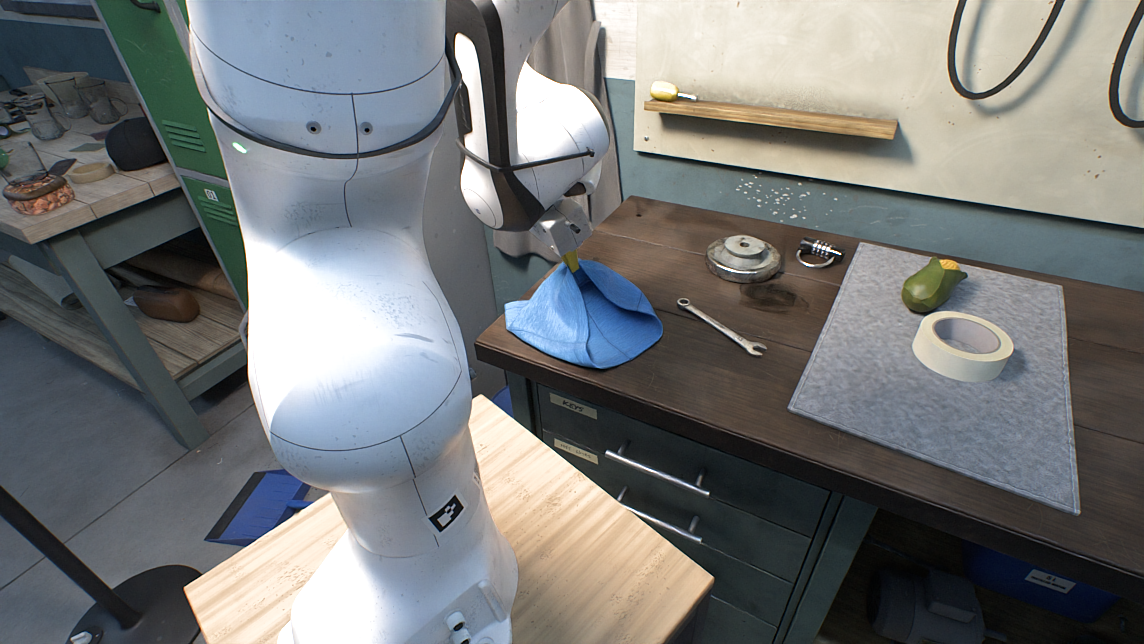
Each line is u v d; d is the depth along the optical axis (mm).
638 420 867
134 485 1772
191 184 1401
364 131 246
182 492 1743
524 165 537
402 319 263
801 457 676
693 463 856
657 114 1155
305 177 288
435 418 263
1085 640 1016
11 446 1927
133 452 1882
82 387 2157
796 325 874
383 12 228
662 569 551
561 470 652
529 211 569
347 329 250
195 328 2026
